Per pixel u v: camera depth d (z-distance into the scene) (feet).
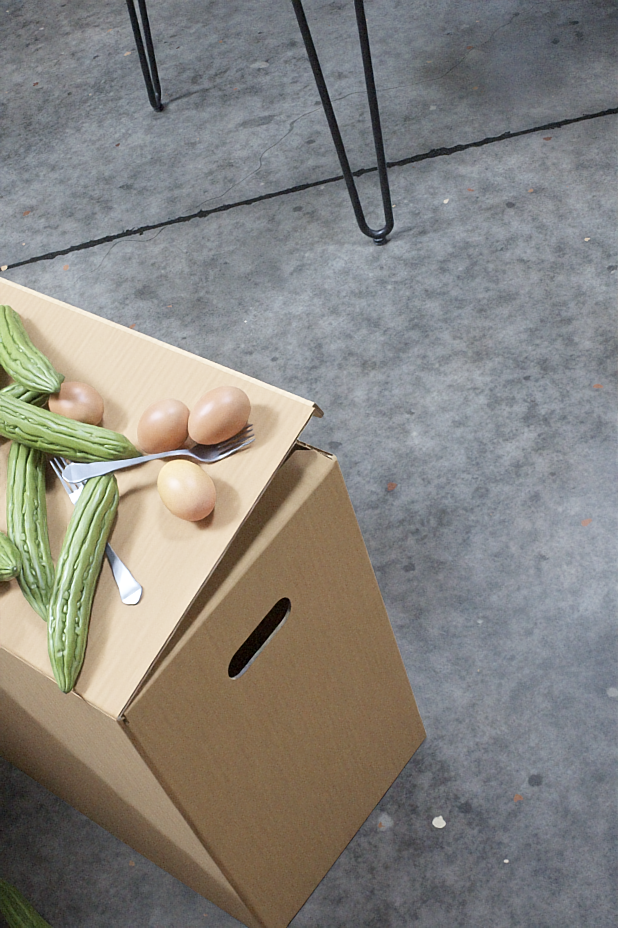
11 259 7.658
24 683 3.808
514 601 5.292
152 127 8.236
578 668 5.020
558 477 5.650
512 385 6.063
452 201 7.041
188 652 3.518
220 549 3.490
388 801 4.845
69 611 3.440
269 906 4.430
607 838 4.540
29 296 4.201
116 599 3.535
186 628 3.508
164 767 3.615
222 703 3.740
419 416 6.073
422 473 5.846
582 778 4.716
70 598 3.453
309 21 8.666
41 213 7.898
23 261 7.614
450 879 4.583
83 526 3.526
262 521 3.683
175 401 3.602
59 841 5.050
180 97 8.398
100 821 4.933
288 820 4.316
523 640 5.163
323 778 4.410
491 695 5.036
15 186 8.174
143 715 3.451
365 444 6.038
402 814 4.796
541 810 4.673
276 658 3.892
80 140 8.345
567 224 6.707
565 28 7.922
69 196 7.945
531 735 4.882
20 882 4.967
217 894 4.496
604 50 7.672
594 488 5.566
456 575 5.444
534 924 4.398
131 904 4.803
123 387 3.877
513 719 4.945
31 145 8.457
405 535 5.643
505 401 6.009
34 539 3.609
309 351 6.530
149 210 7.641
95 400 3.762
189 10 9.171
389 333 6.480
